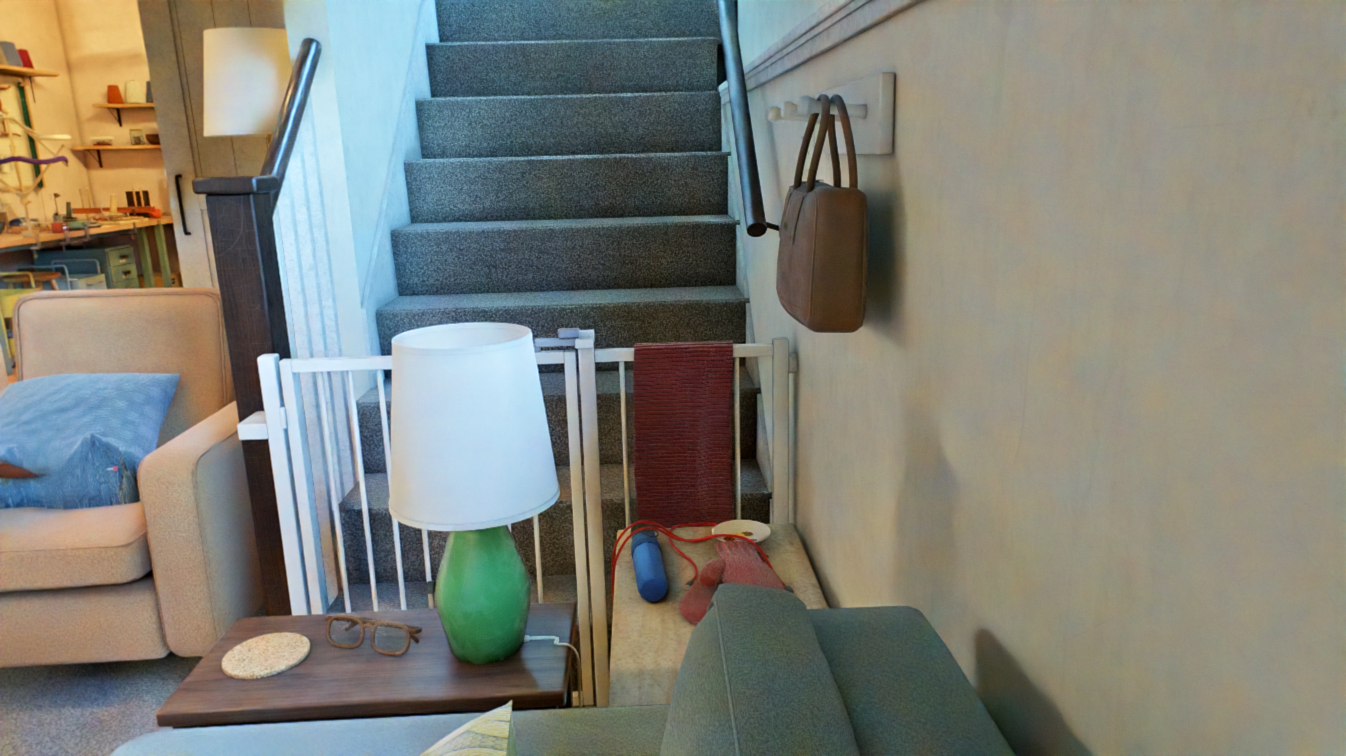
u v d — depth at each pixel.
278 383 1.783
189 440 2.011
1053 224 0.667
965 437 0.864
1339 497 0.404
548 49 3.261
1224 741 0.491
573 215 2.959
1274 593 0.447
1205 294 0.492
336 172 2.347
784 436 1.840
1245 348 0.461
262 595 2.197
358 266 2.425
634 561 1.588
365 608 2.104
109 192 7.383
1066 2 0.637
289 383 1.780
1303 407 0.423
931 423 0.966
